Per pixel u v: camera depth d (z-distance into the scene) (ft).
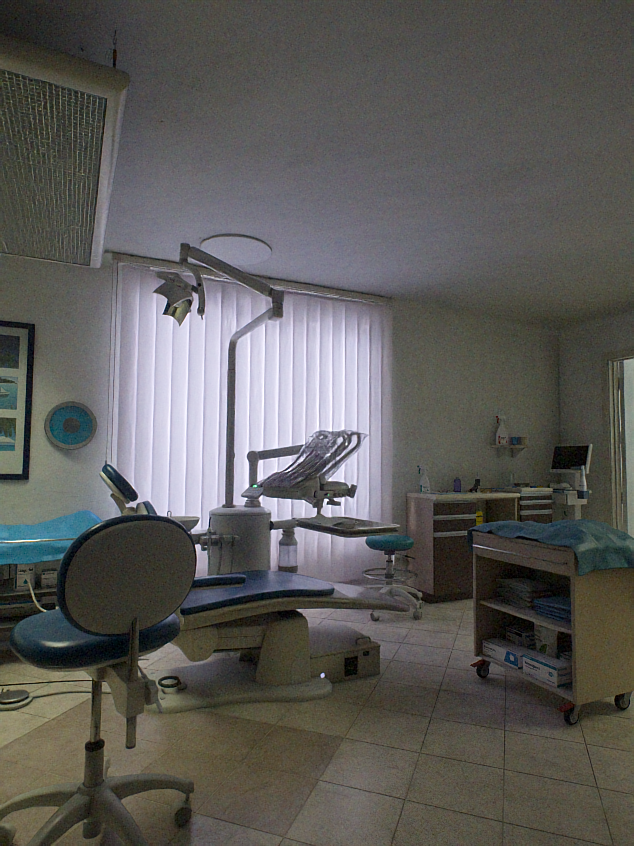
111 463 11.512
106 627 4.242
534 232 10.300
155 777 5.131
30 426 10.833
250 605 7.953
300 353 13.267
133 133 7.302
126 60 5.973
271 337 12.957
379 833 5.140
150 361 11.732
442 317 15.535
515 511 14.773
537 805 5.584
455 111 6.787
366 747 6.694
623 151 7.618
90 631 4.222
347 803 5.589
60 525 10.023
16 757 6.398
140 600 4.377
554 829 5.219
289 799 5.647
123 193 8.941
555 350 17.438
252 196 9.003
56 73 5.189
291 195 8.958
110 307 11.670
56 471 11.053
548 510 15.265
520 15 5.328
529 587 8.508
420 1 5.177
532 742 6.851
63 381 11.197
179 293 8.091
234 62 5.988
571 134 7.237
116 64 6.035
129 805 5.525
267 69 6.091
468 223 9.940
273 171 8.224
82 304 11.432
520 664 8.343
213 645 7.868
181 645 7.675
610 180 8.396
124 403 11.423
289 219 9.842
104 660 4.412
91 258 9.852
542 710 7.746
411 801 5.640
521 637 8.911
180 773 6.100
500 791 5.818
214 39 5.665
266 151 7.697
